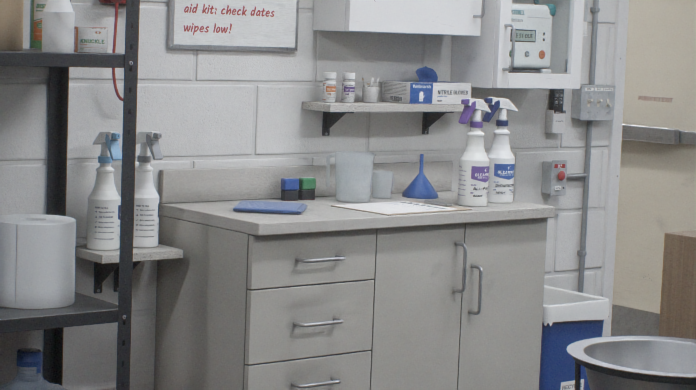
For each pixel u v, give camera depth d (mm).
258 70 4495
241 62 4456
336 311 4204
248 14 4438
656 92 6645
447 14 4700
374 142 4787
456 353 4492
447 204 4498
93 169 4197
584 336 4868
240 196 4476
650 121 6674
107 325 4271
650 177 6684
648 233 6702
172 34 4291
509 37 4811
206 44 4362
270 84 4531
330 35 4642
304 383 4162
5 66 4009
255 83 4498
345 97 4597
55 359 4174
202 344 4194
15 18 3776
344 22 4489
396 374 4359
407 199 4677
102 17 4168
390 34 4782
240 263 4052
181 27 4306
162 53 4293
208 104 4402
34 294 3812
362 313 4261
